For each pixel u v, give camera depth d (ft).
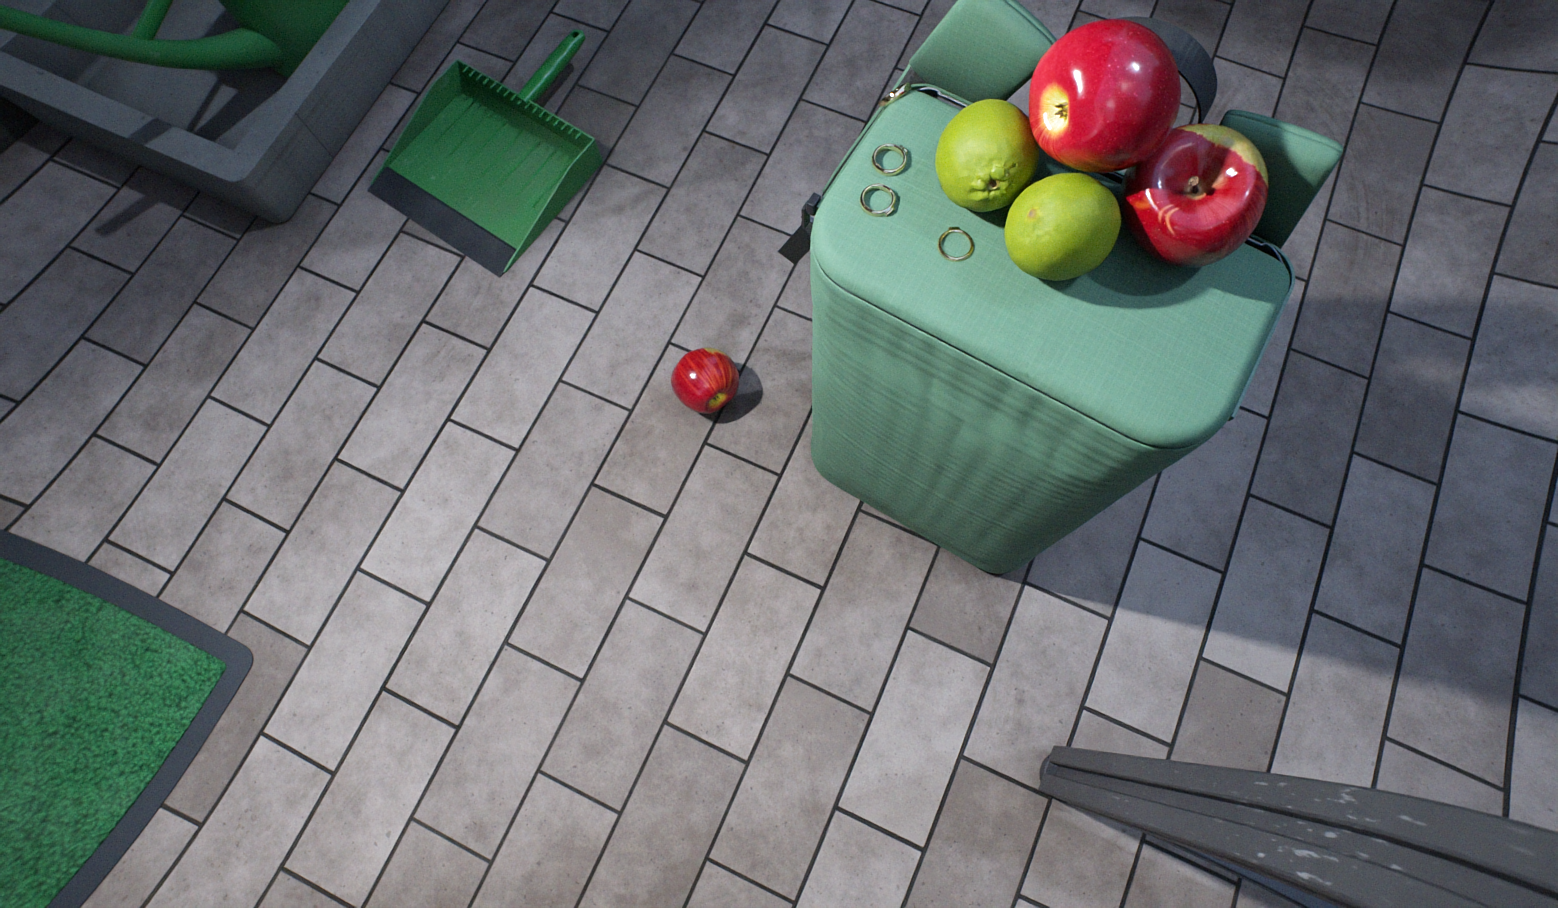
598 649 3.034
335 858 2.835
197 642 3.077
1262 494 3.140
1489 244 3.443
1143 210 1.511
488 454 3.286
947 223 1.684
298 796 2.902
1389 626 2.971
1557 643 2.945
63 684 3.040
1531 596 2.995
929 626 3.024
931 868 2.774
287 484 3.272
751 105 3.777
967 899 2.740
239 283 3.569
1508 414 3.209
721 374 3.113
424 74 3.895
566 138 3.722
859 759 2.889
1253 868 1.580
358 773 2.922
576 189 3.647
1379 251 3.450
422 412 3.351
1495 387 3.245
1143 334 1.595
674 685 2.986
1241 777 1.559
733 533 3.155
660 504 3.200
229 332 3.495
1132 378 1.571
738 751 2.910
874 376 1.967
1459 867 1.088
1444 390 3.248
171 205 3.708
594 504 3.208
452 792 2.894
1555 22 3.758
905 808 2.835
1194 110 3.699
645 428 3.300
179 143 3.416
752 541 3.143
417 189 3.665
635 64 3.871
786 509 3.178
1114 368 1.579
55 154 3.803
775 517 3.169
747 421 3.296
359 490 3.255
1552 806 2.795
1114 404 1.565
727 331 3.424
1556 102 3.637
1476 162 3.567
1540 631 2.958
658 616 3.065
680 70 3.852
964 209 1.692
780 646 3.018
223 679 3.031
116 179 3.759
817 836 2.816
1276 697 2.908
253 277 3.576
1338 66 3.753
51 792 2.930
